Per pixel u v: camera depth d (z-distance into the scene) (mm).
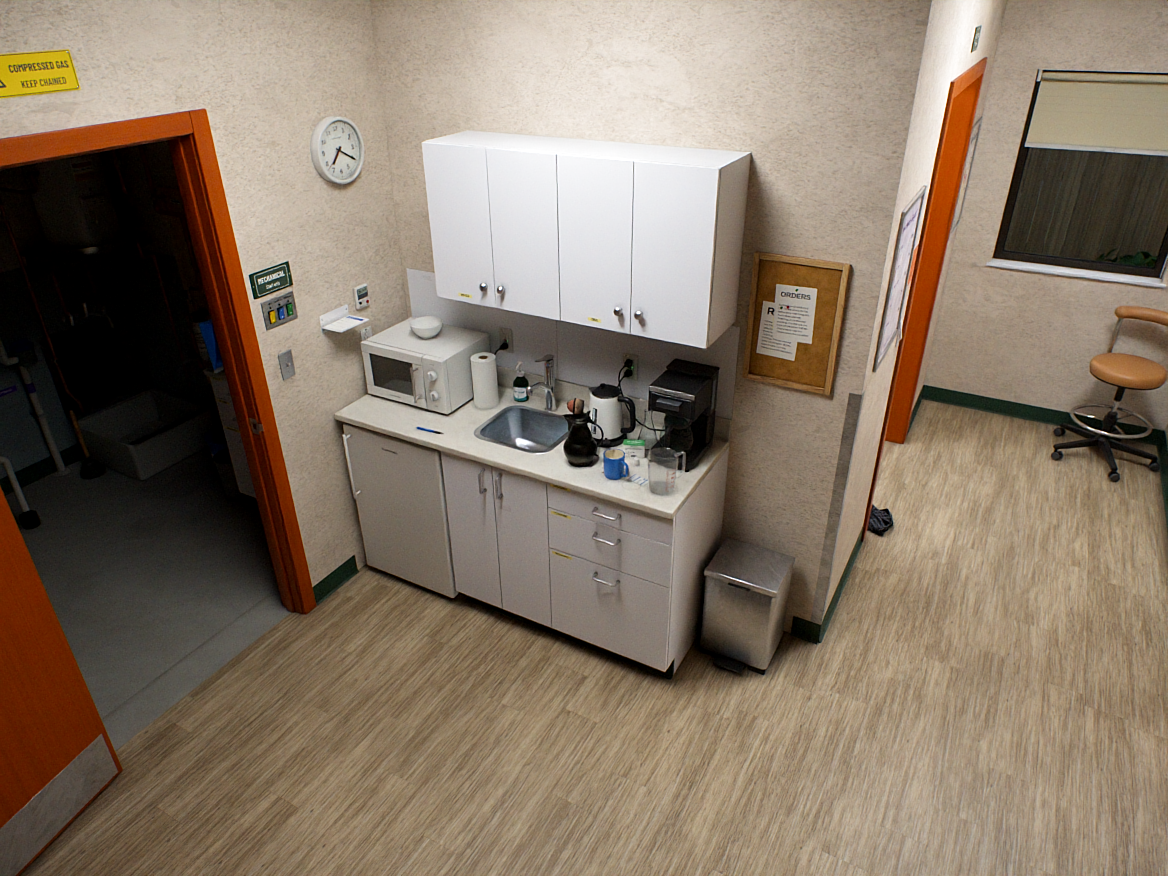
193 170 2796
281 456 3402
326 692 3351
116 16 2434
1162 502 4461
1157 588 3838
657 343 3294
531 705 3274
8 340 4540
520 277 3118
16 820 2622
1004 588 3855
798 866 2661
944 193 4330
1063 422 5222
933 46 2556
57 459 4851
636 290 2889
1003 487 4617
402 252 3777
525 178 2915
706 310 2786
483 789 2935
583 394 3587
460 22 3116
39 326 4668
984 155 4797
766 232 2879
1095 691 3292
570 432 3126
